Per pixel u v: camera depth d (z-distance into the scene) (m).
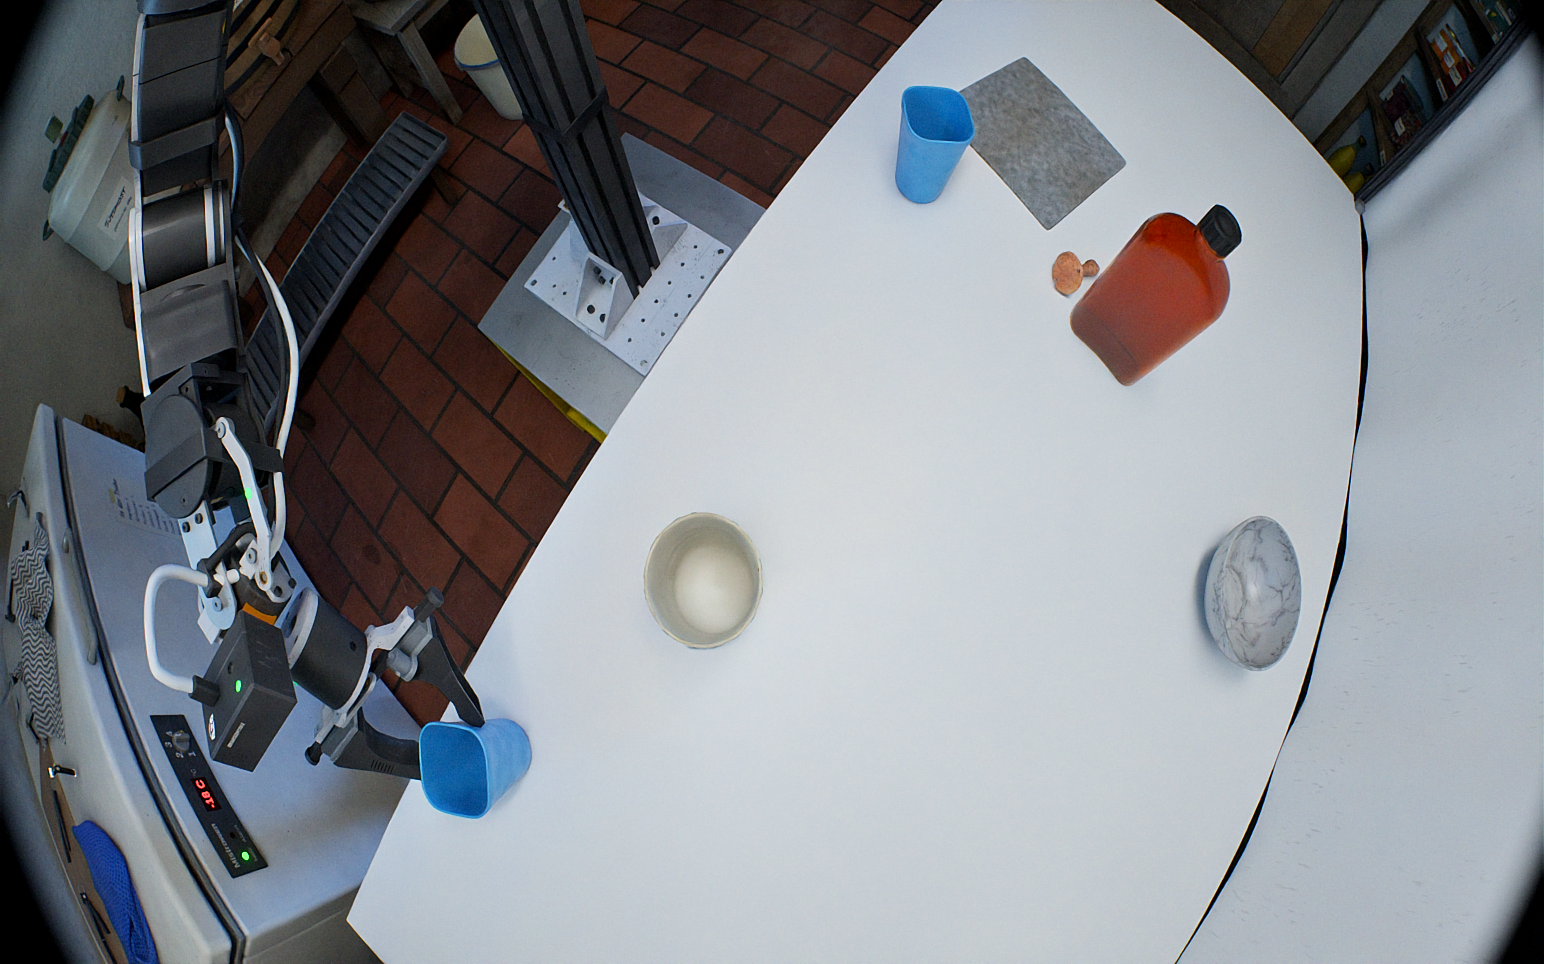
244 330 1.112
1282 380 0.517
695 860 0.425
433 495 1.201
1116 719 0.446
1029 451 0.498
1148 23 0.645
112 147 0.461
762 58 1.463
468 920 0.402
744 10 1.514
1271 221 0.568
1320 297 0.546
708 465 0.496
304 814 0.558
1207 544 0.478
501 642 0.462
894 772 0.442
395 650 0.311
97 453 0.530
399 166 1.178
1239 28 1.200
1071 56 0.612
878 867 0.424
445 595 1.153
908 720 0.451
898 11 1.519
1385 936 0.163
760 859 0.426
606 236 0.627
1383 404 0.465
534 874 0.417
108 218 0.520
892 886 0.419
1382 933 0.168
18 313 0.395
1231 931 0.344
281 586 0.253
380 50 1.265
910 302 0.528
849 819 0.433
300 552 1.166
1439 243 0.369
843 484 0.492
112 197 0.510
